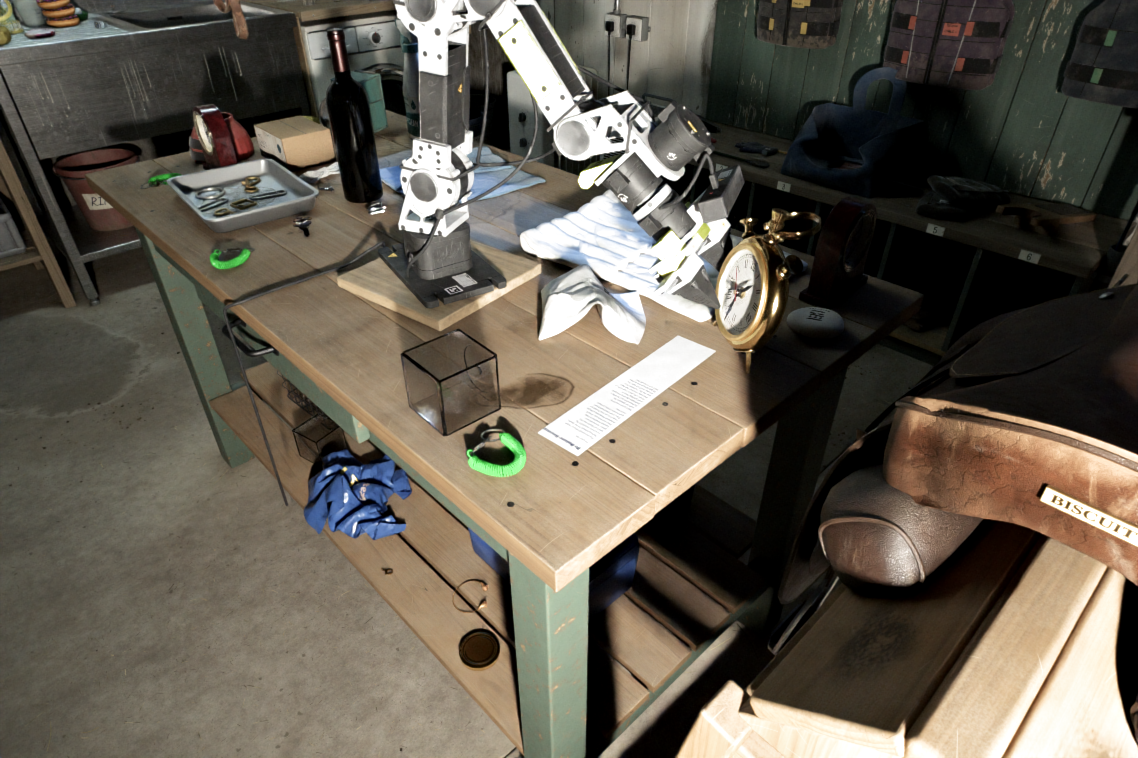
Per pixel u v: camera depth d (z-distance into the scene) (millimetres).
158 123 2587
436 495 925
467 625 1252
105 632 1523
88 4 2779
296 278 1116
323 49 2839
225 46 2633
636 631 1239
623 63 3224
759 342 855
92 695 1404
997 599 490
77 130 2429
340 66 1246
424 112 915
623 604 1285
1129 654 477
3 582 1635
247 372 1910
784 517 1296
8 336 2532
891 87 2413
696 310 995
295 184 1400
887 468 541
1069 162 2131
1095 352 600
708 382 874
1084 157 2099
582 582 821
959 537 538
